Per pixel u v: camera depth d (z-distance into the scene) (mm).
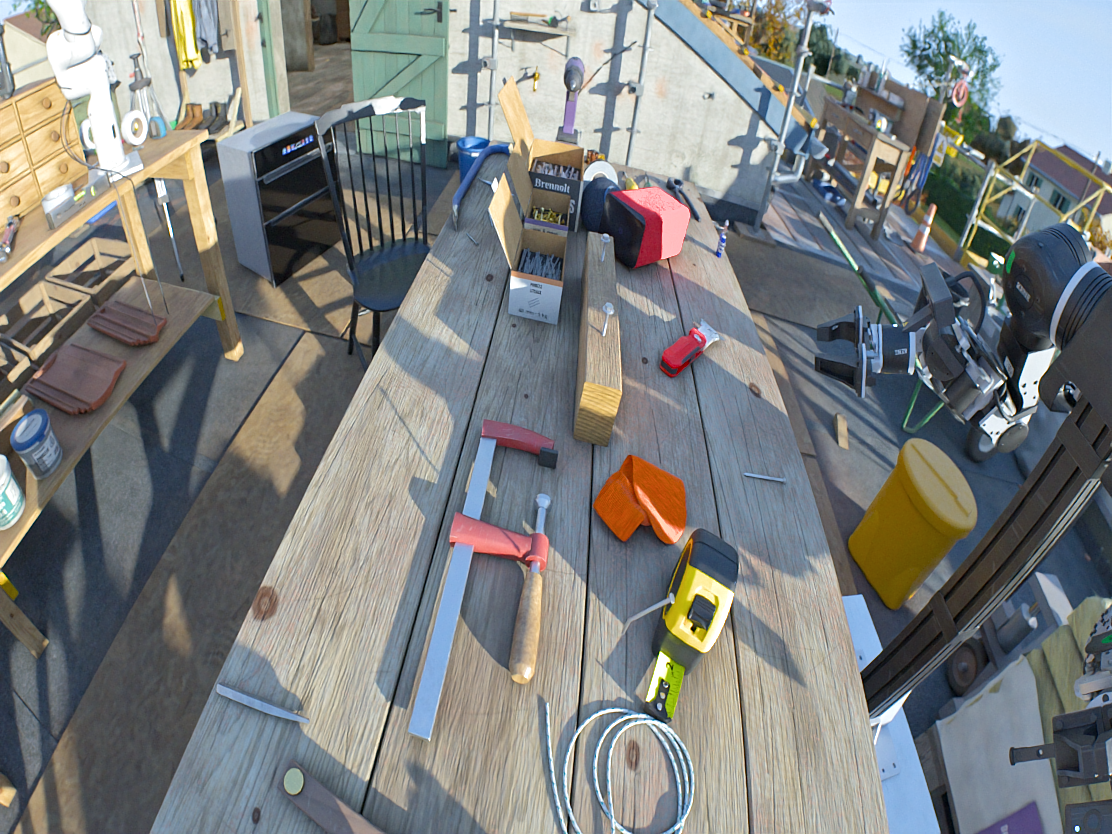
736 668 392
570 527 503
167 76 4012
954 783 687
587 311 645
